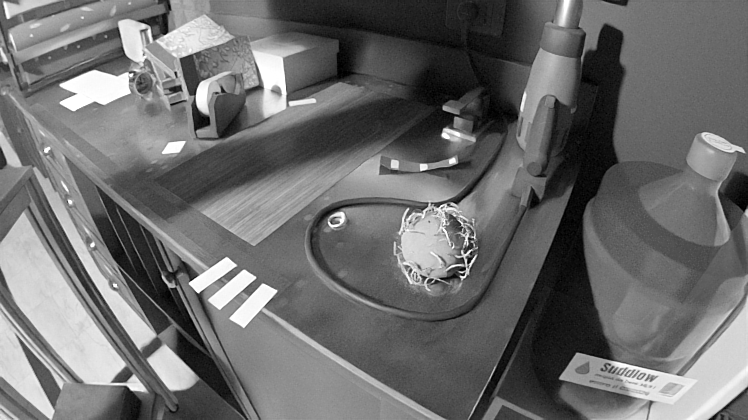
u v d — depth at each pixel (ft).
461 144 2.061
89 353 4.046
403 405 1.030
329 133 2.124
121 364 3.995
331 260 1.379
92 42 3.329
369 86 2.700
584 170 2.360
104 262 3.824
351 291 1.237
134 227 2.536
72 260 2.291
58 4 5.479
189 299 2.083
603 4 1.808
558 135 1.875
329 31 2.861
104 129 2.220
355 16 2.741
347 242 1.454
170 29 4.042
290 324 1.160
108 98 2.642
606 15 1.829
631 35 1.802
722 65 1.575
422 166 1.867
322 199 1.659
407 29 2.572
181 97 2.513
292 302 1.226
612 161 2.219
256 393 2.435
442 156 1.957
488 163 1.868
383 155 1.952
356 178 1.787
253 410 2.830
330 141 2.053
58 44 2.983
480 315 1.196
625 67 1.908
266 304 1.215
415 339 1.127
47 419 1.698
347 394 1.454
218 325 2.034
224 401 3.792
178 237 1.447
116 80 2.977
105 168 1.845
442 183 1.768
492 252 1.422
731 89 1.598
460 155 1.969
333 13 2.831
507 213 1.605
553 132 1.641
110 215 2.706
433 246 1.284
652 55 1.786
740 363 1.228
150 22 3.806
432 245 1.287
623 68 1.917
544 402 2.063
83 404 2.789
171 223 1.511
